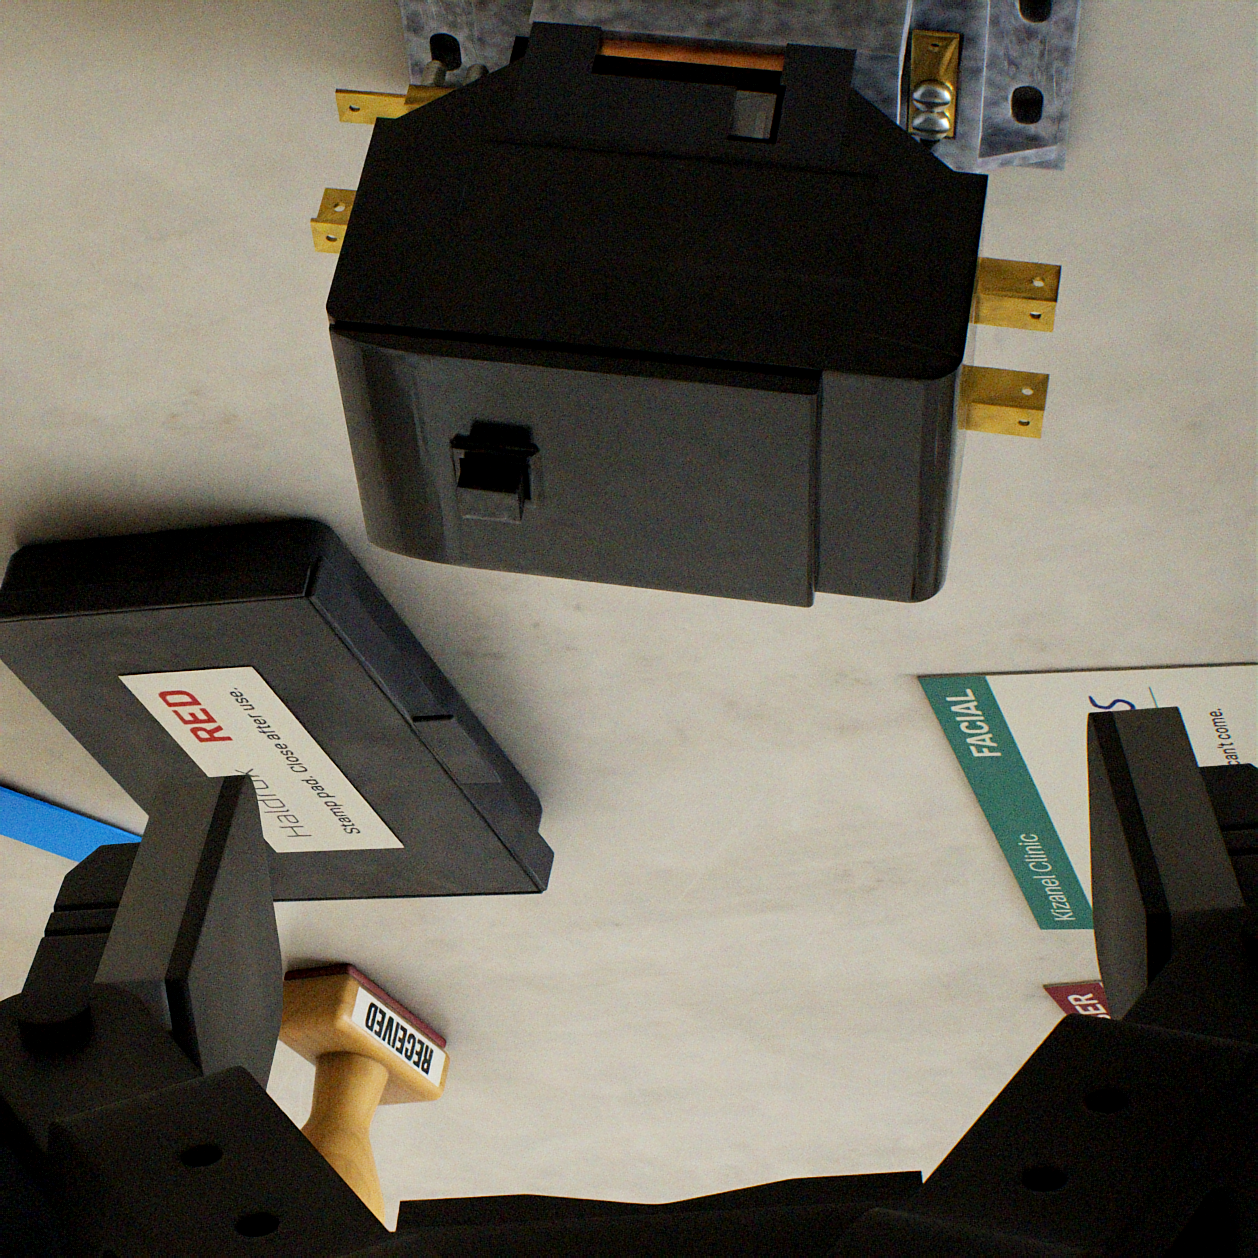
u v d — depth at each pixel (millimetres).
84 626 635
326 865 700
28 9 510
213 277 561
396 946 774
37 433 616
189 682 644
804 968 736
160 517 632
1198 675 596
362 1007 784
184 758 673
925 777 652
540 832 709
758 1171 842
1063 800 646
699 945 738
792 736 650
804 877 699
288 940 784
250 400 591
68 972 240
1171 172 482
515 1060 815
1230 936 210
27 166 545
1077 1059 189
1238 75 460
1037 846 664
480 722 671
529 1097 833
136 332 580
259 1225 187
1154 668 598
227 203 542
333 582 613
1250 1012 201
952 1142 800
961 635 604
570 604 626
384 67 503
